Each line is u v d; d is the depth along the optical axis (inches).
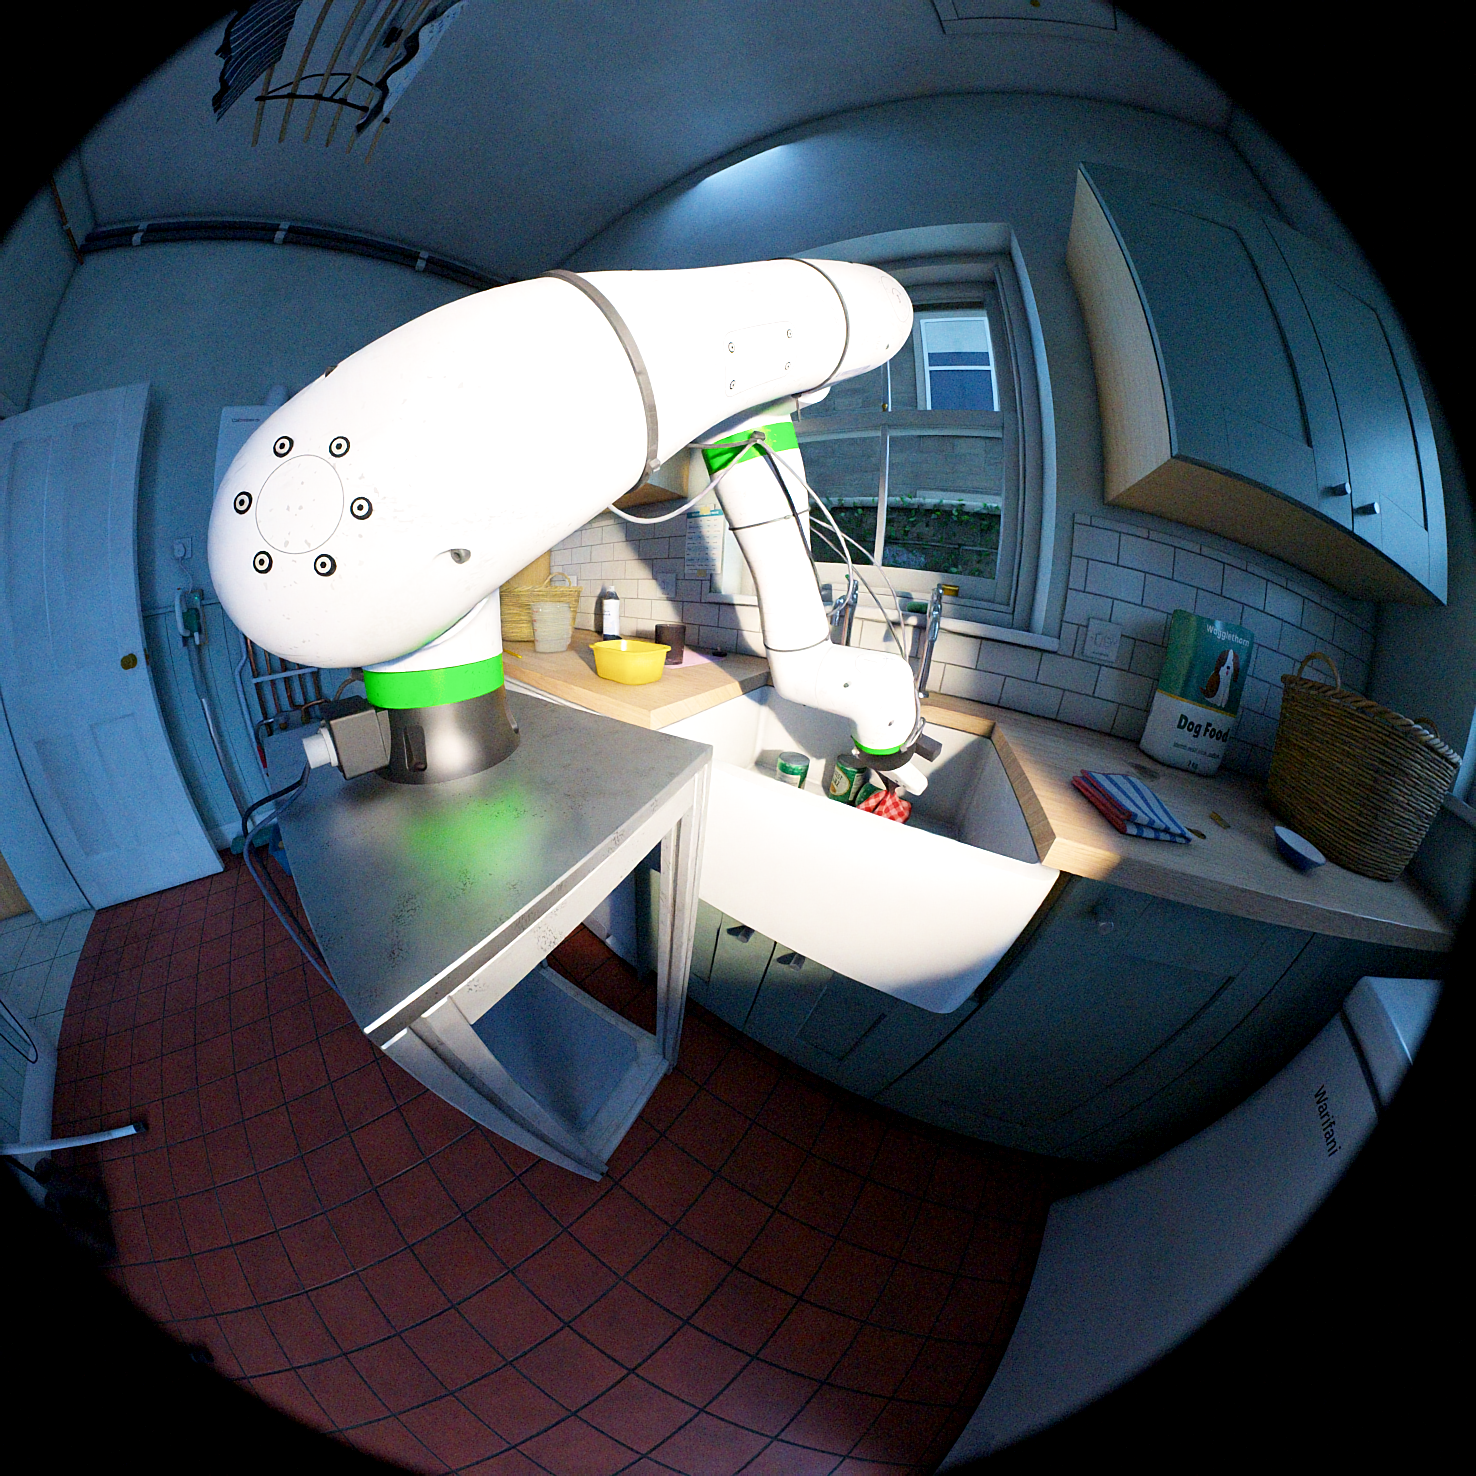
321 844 6.34
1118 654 18.06
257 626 2.80
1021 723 21.94
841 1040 18.61
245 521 2.16
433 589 4.27
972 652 27.09
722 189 24.04
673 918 16.61
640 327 3.83
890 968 13.28
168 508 19.44
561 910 7.23
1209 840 5.60
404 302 36.47
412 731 9.88
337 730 7.93
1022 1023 10.27
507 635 45.89
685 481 42.10
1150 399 6.98
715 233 28.18
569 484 4.71
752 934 20.87
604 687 25.92
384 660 4.98
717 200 25.38
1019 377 19.78
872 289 5.71
